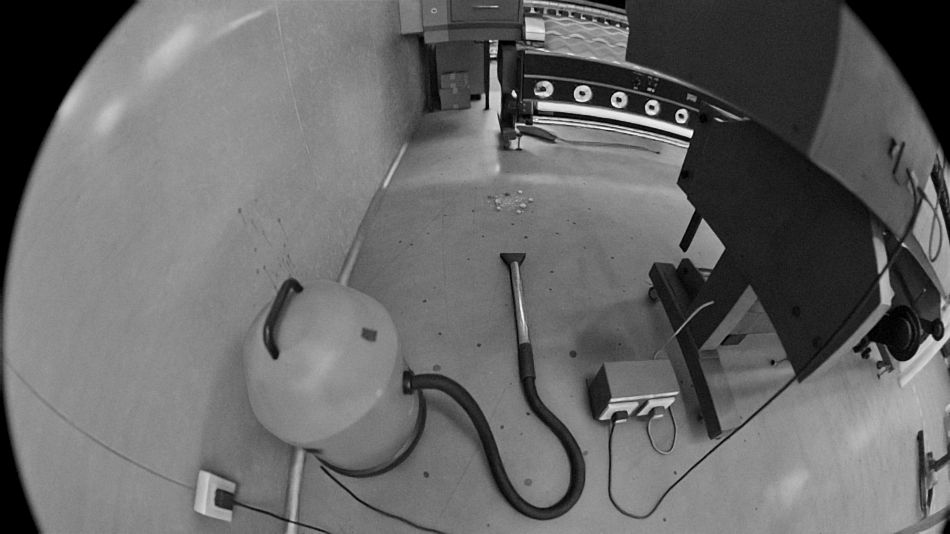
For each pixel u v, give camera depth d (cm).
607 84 129.8
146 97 13.9
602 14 118.4
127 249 22.0
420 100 236.7
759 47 12.1
